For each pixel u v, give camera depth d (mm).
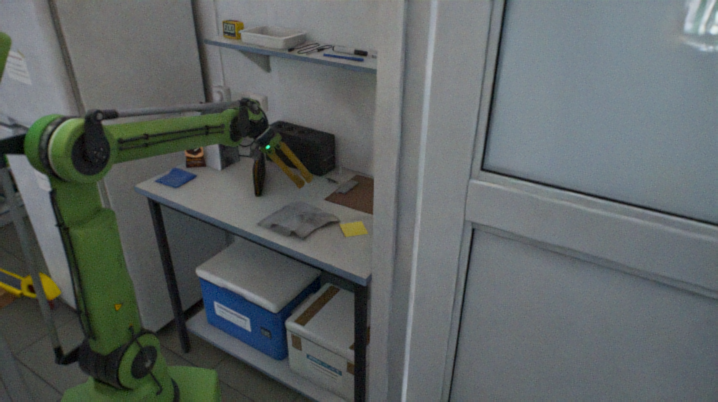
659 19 702
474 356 1144
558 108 822
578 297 947
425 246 1059
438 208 1002
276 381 2140
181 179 1883
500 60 836
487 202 940
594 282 917
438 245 1041
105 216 1024
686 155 756
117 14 1766
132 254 2099
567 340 999
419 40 930
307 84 1927
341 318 1899
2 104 1942
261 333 2022
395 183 1081
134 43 1850
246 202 1752
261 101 2046
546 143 856
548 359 1043
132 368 1107
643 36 720
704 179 758
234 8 1966
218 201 1757
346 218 1664
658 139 766
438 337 1152
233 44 1775
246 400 2055
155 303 2280
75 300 1040
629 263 852
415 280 1115
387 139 1130
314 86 1913
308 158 1907
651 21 707
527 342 1051
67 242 987
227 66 2119
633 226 822
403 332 1283
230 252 2196
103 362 1095
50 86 1688
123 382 1104
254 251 2203
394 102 996
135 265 2128
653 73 733
